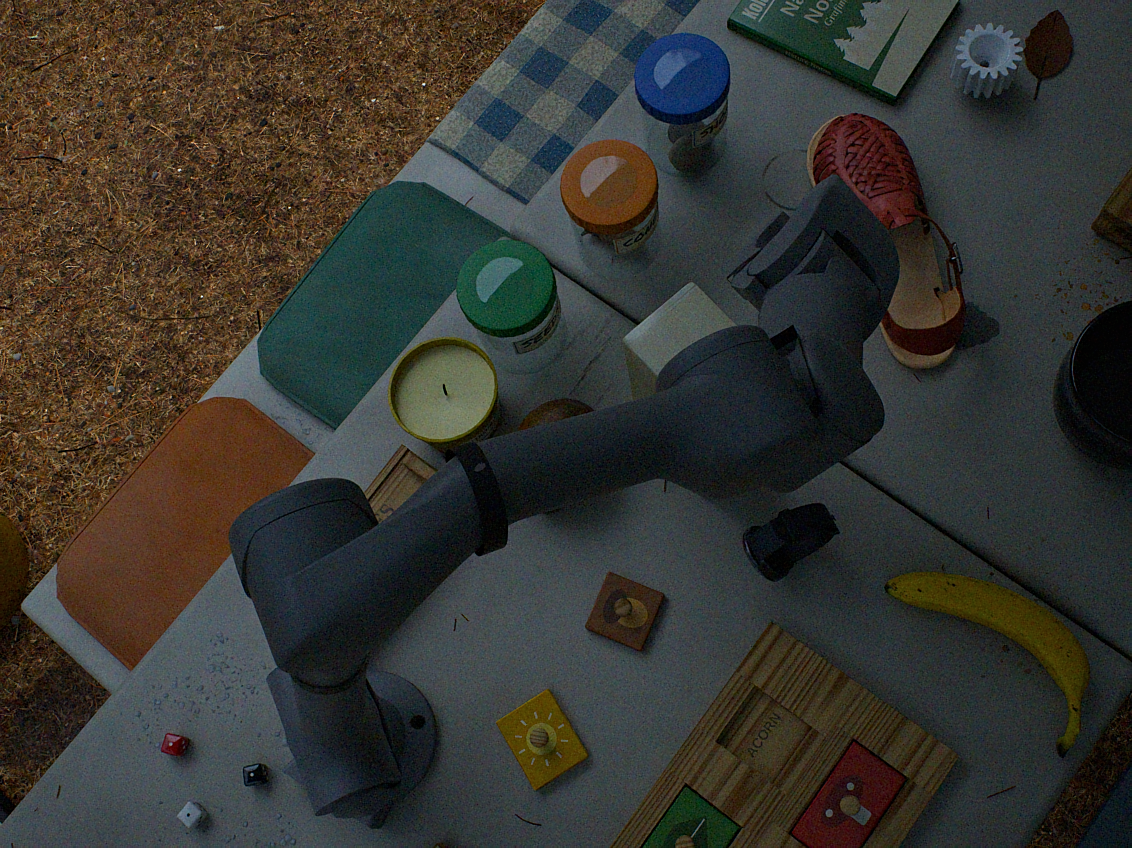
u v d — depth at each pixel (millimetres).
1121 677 929
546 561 1011
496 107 1497
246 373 1431
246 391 1424
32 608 1373
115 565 1347
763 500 1004
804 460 632
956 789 918
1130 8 1102
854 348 704
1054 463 985
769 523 938
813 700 938
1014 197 1060
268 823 972
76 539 1375
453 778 966
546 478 551
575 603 997
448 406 1003
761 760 937
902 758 918
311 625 530
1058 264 1035
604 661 980
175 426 1403
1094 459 957
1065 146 1068
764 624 973
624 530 1011
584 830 942
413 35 2067
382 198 1450
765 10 1135
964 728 931
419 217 1433
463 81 2027
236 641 1022
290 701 860
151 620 1322
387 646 1005
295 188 2002
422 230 1428
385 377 1080
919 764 915
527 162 1468
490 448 547
